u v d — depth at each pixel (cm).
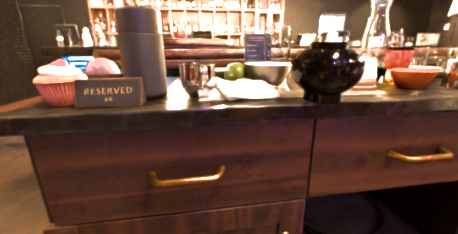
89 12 465.8
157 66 40.3
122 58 39.2
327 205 79.3
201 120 35.2
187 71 38.9
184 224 42.3
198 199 41.1
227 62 83.2
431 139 45.9
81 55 278.2
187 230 42.8
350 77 33.2
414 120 43.8
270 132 39.5
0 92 423.7
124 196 38.5
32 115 31.5
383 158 45.4
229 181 41.1
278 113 37.0
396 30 628.3
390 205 80.5
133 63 38.4
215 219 43.1
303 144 41.3
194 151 38.2
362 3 590.6
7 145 241.3
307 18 578.8
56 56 274.1
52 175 35.5
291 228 46.8
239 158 40.0
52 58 274.2
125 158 36.6
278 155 41.1
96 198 37.8
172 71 82.8
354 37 614.3
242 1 507.2
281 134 40.0
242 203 43.0
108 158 36.1
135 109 34.4
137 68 38.6
